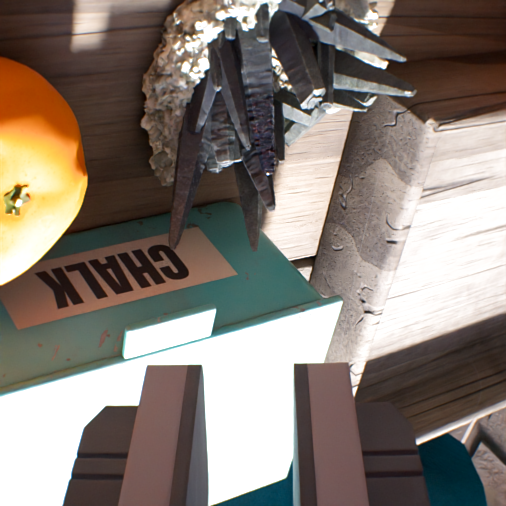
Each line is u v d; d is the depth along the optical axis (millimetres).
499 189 450
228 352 319
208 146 309
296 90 295
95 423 118
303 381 118
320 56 300
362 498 97
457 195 435
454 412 510
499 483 898
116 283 322
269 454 374
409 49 372
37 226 269
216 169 313
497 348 551
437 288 476
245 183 323
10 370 285
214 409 335
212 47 299
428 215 433
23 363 288
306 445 106
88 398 297
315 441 106
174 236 304
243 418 348
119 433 116
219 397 332
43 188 265
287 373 345
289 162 377
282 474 389
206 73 304
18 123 252
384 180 370
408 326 483
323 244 414
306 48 294
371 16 308
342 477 100
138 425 110
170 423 110
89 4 287
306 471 102
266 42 300
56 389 287
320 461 103
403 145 356
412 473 108
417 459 109
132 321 310
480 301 507
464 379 530
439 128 345
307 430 108
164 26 305
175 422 111
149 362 301
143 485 100
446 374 531
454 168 421
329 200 404
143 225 348
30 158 257
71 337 300
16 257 270
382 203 375
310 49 295
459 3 369
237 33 297
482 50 394
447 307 492
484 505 701
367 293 396
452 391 522
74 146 270
